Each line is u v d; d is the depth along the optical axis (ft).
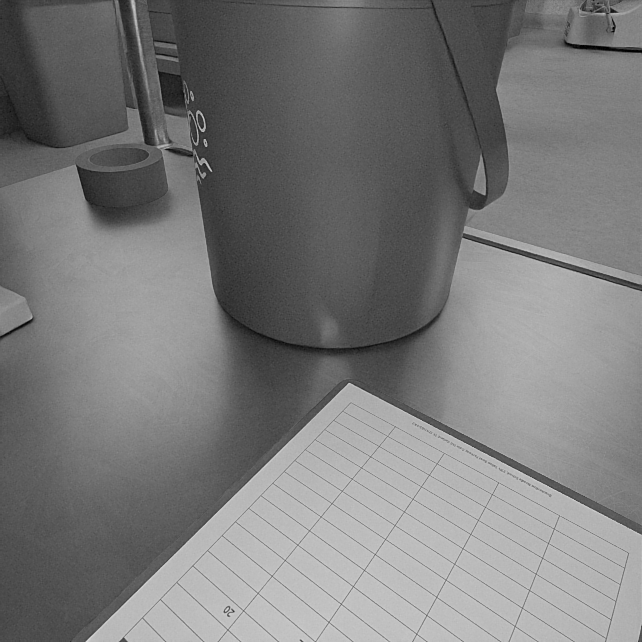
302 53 0.957
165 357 1.378
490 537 0.959
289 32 0.941
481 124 1.055
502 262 1.827
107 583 0.891
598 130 5.471
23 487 1.044
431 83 1.017
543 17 12.128
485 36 1.036
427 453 1.115
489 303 1.615
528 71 8.033
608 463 1.119
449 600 0.865
